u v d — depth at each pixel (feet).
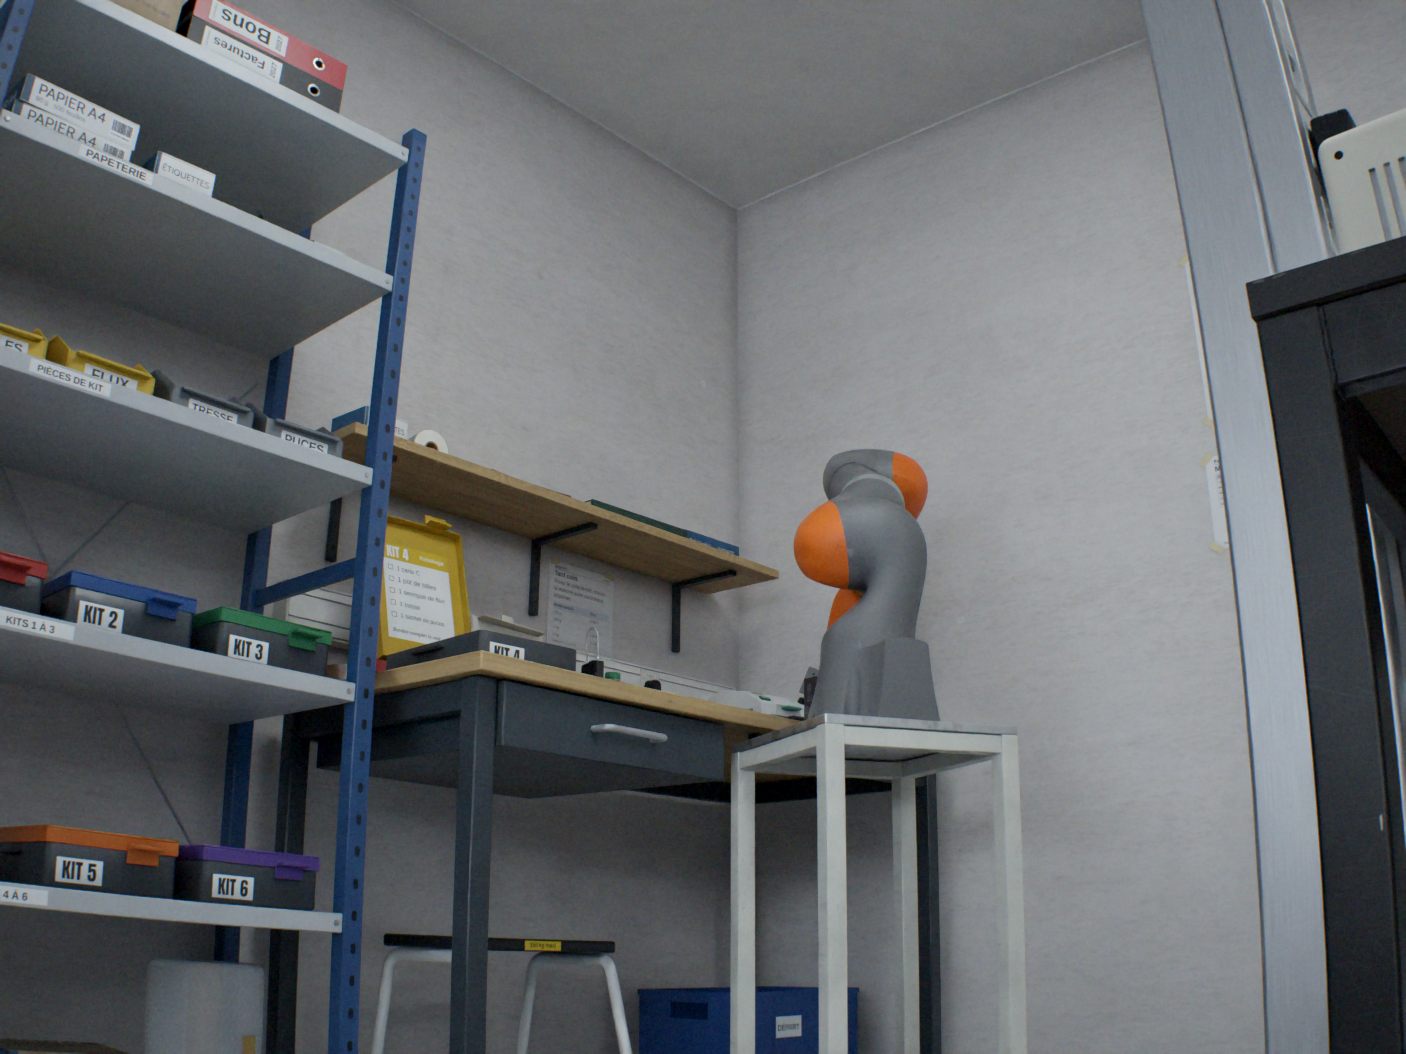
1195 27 2.967
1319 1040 2.256
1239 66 2.863
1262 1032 7.719
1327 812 1.530
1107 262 9.918
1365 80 8.702
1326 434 1.647
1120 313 9.741
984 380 10.456
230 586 7.812
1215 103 2.889
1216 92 2.892
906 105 11.175
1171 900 8.390
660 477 11.170
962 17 9.994
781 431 11.799
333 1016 6.112
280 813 7.425
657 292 11.648
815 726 6.905
